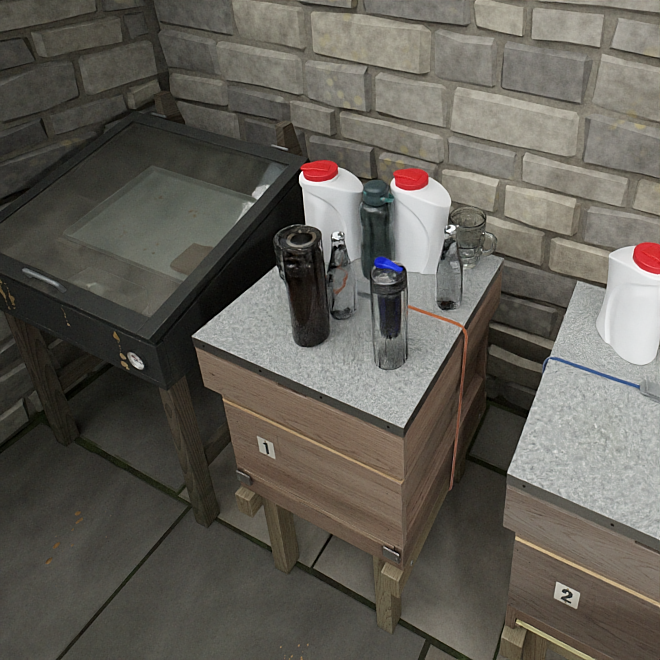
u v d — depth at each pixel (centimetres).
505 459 173.1
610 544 83.8
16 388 167.5
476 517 156.8
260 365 102.5
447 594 139.4
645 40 126.9
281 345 107.1
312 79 168.5
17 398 169.1
